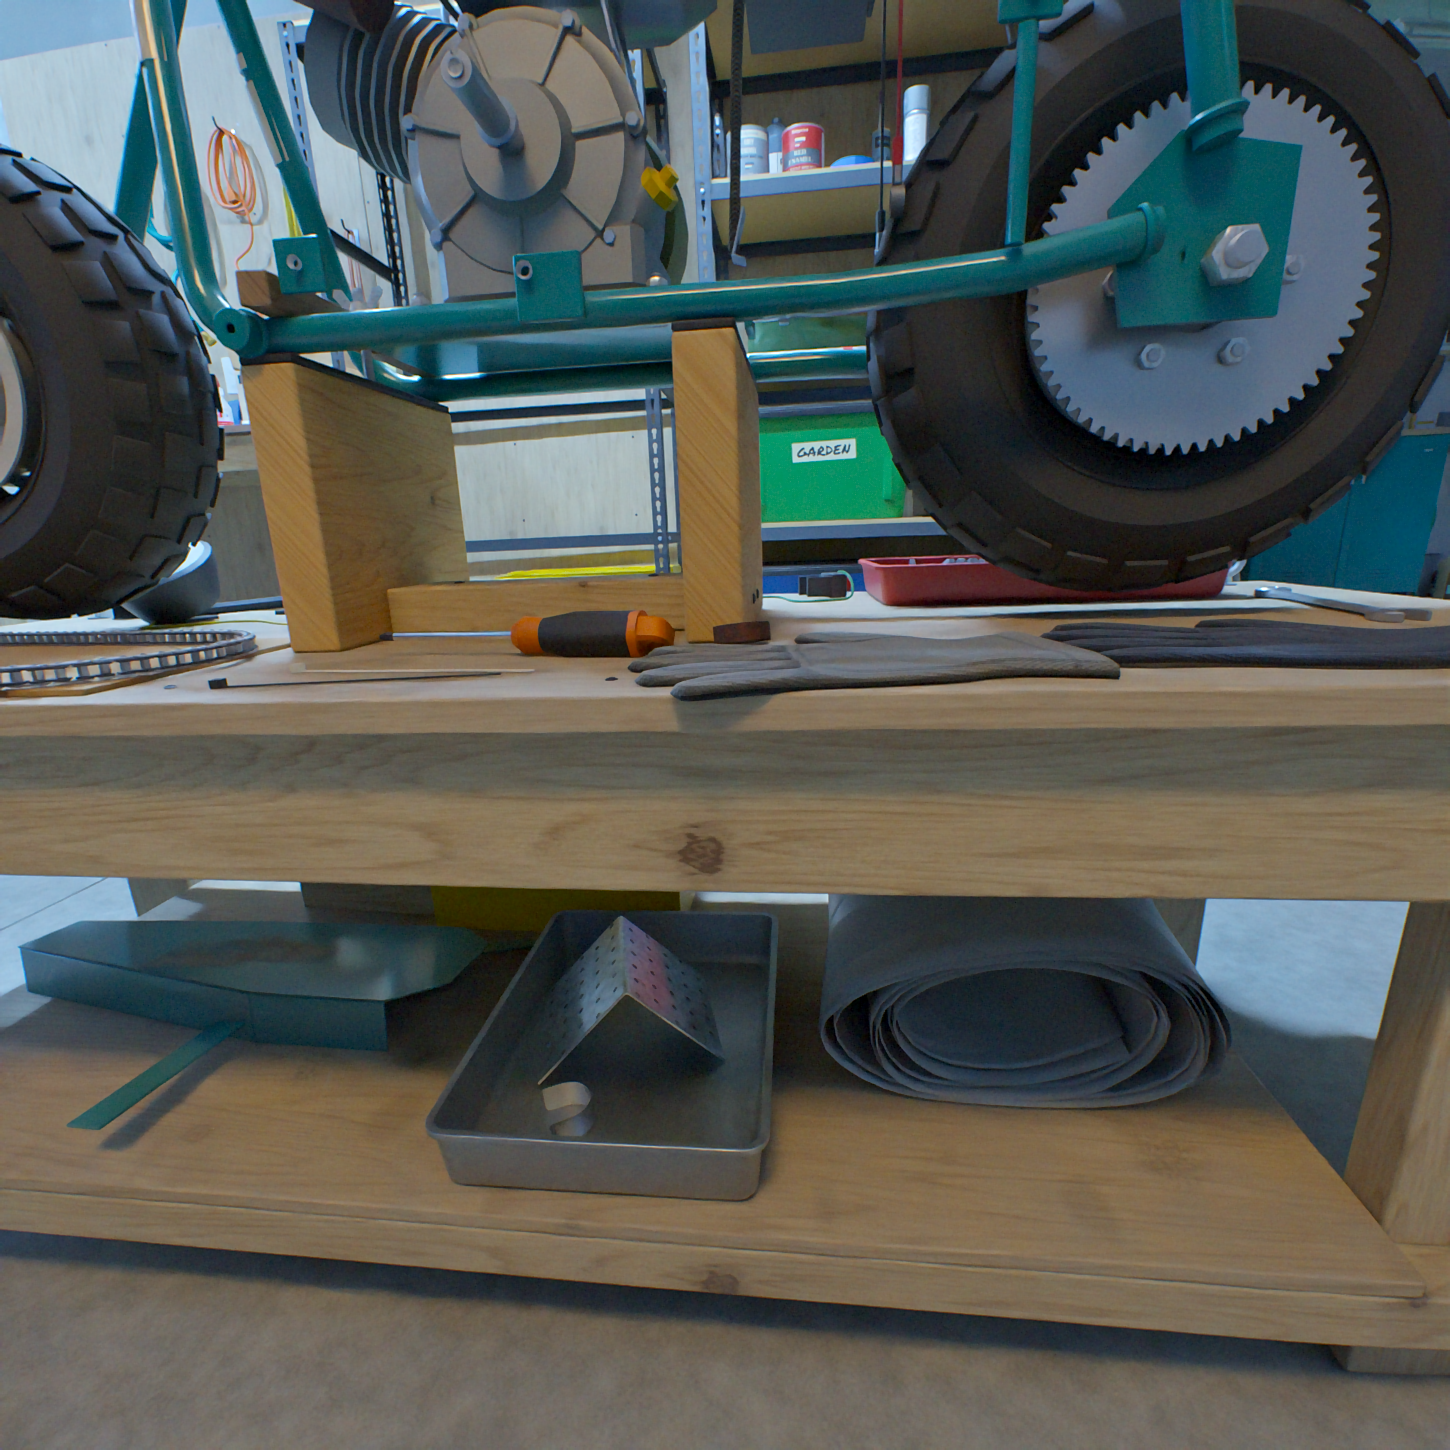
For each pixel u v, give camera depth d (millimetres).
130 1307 545
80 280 541
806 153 1906
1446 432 3827
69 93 2460
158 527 622
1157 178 400
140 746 406
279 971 671
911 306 480
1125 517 487
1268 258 403
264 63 576
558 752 377
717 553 478
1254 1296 415
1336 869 345
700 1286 463
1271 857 347
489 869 400
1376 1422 440
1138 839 353
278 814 407
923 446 513
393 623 591
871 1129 523
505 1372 492
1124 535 493
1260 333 438
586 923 747
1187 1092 542
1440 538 4492
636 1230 457
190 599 784
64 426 559
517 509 2653
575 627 449
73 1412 478
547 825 389
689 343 447
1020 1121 524
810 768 363
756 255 2322
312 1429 464
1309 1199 453
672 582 556
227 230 2516
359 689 386
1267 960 909
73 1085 600
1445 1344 409
